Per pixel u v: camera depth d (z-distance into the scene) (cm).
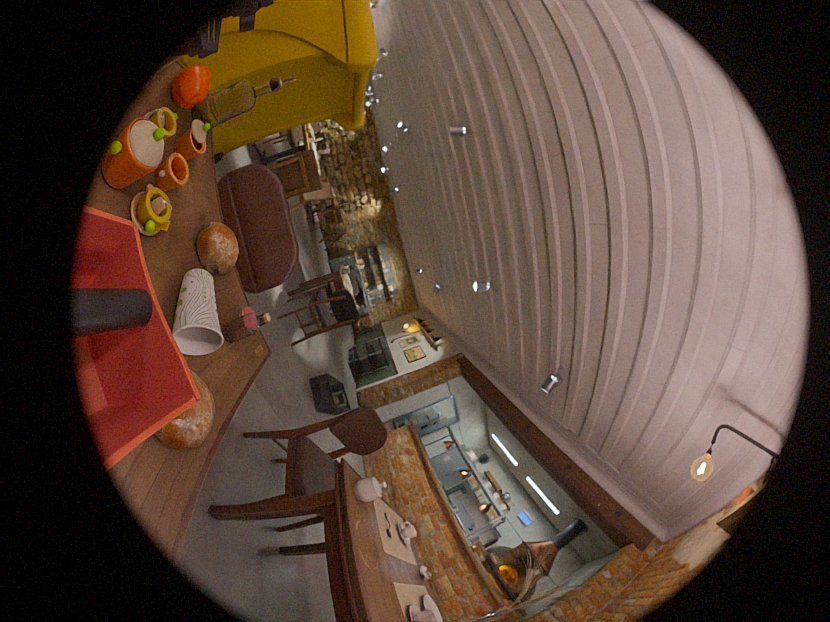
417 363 498.1
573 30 56.9
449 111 238.8
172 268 17.2
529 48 95.3
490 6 82.6
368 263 700.4
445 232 406.3
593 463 184.2
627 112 71.6
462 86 189.1
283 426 129.6
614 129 86.4
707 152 40.6
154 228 11.6
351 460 230.8
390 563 40.5
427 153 350.6
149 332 7.1
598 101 82.4
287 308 222.5
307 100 80.6
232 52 26.3
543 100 119.9
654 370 113.8
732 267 49.9
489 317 355.1
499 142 190.1
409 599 30.7
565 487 191.4
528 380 295.8
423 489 222.5
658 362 110.0
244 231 51.1
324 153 526.6
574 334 190.6
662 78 38.2
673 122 50.0
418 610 26.8
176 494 7.0
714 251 58.0
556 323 209.8
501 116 166.2
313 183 177.0
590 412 185.9
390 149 563.4
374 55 53.1
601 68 65.3
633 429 135.3
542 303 225.4
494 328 345.9
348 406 261.7
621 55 47.2
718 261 57.4
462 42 142.0
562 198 154.3
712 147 36.5
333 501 50.0
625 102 68.4
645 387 122.7
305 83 64.6
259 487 72.1
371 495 52.6
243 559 30.5
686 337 85.3
